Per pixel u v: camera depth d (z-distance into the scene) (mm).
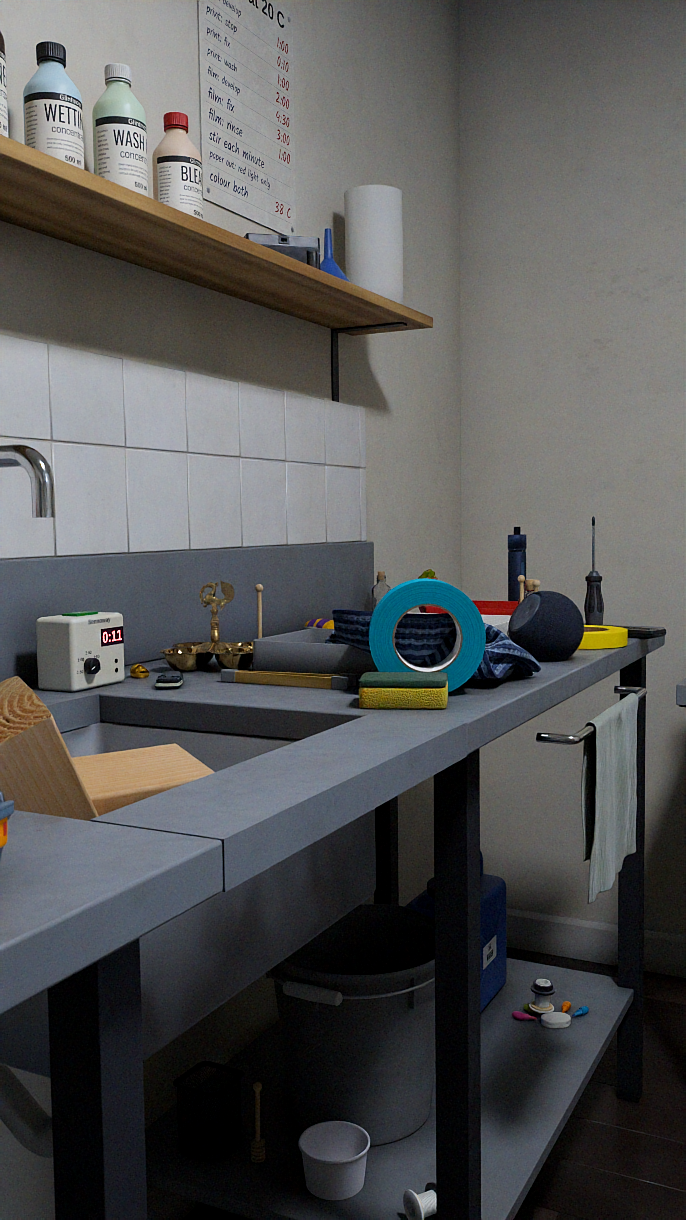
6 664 1335
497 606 2053
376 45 2270
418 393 2511
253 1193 1423
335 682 1303
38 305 1401
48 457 1417
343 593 2146
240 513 1833
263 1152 1493
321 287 1741
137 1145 669
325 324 2068
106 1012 639
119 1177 654
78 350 1463
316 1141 1476
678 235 2483
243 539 1843
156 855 661
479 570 2763
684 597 2537
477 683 1329
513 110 2636
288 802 782
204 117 1715
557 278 2617
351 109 2175
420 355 2516
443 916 1200
